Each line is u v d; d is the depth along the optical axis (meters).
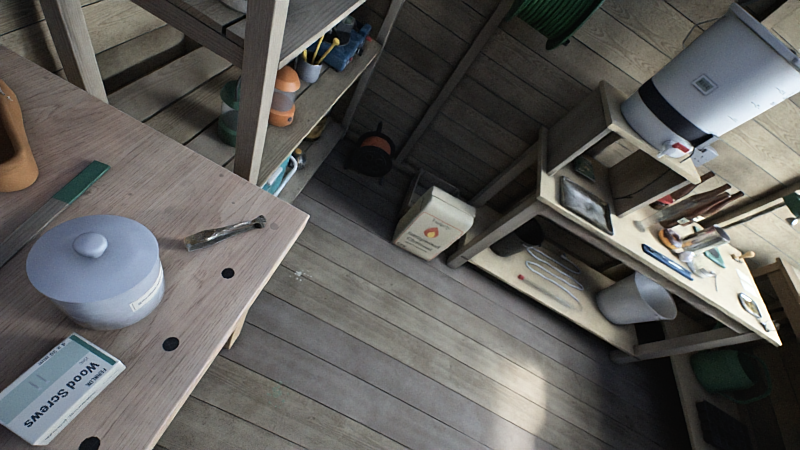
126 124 0.595
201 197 0.580
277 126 1.063
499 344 1.800
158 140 0.603
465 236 1.924
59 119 0.553
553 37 1.201
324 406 1.304
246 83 0.603
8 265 0.432
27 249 0.448
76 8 0.648
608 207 1.490
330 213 1.788
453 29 1.562
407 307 1.681
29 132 0.524
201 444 1.109
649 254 1.436
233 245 0.558
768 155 1.532
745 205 1.724
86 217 0.387
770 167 1.564
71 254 0.358
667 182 1.366
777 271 1.777
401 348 1.555
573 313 1.945
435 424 1.444
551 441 1.633
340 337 1.463
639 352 1.956
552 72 1.561
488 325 1.836
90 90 0.772
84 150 0.543
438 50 1.647
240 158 0.761
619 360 2.056
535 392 1.738
